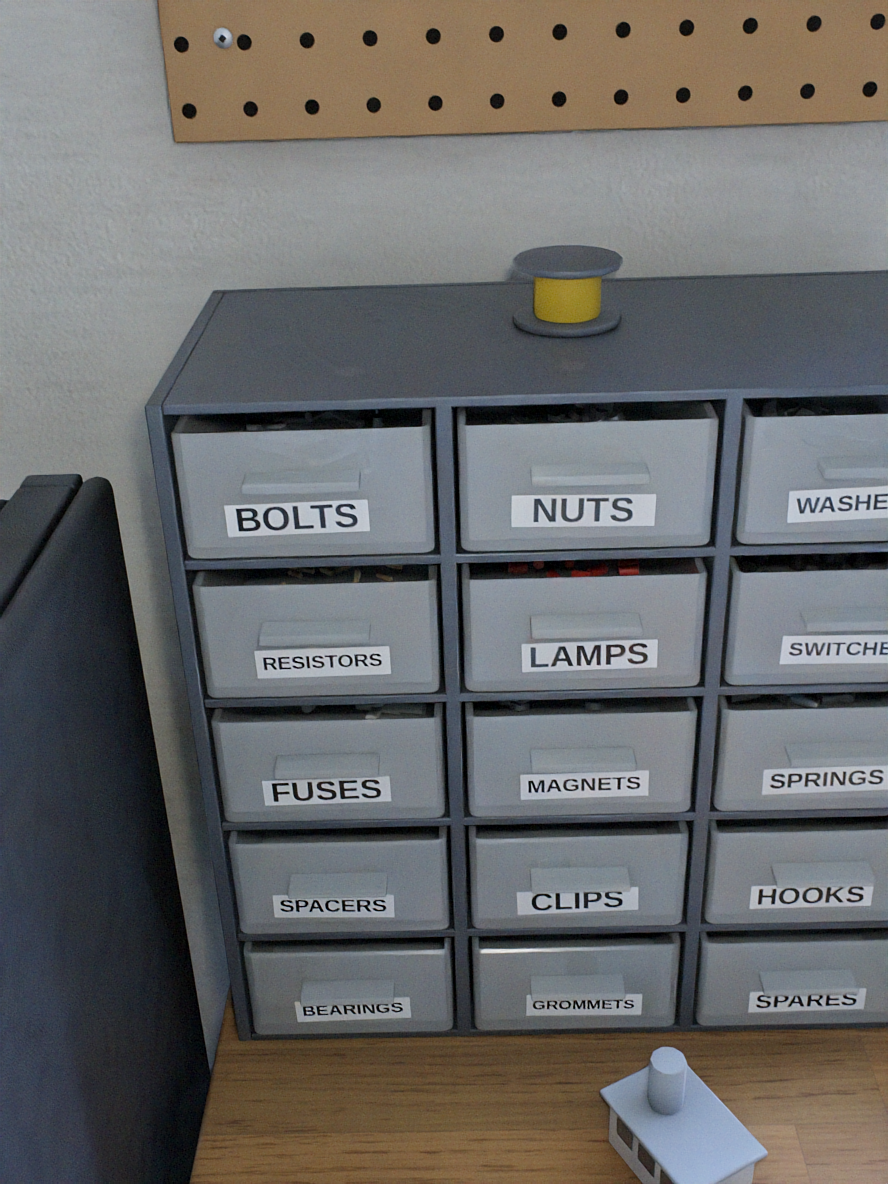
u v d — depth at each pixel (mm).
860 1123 533
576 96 533
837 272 559
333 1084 558
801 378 442
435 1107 546
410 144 565
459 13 518
